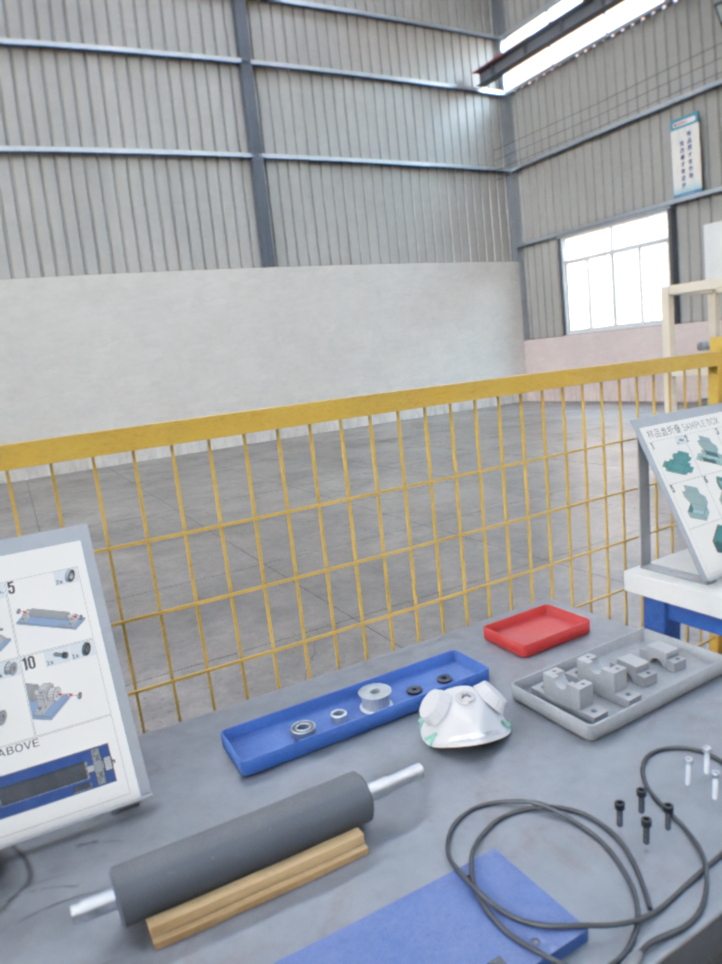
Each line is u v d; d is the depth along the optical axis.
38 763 0.683
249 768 0.745
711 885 0.520
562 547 4.121
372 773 0.731
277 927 0.531
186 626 3.458
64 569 0.764
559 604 1.154
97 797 0.692
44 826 0.663
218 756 0.795
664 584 1.202
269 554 4.684
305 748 0.777
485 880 0.544
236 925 0.537
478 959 0.468
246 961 0.500
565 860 0.571
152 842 0.650
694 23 10.486
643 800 0.607
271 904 0.557
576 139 13.117
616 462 6.737
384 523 5.229
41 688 0.710
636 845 0.577
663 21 10.958
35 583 0.746
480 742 0.729
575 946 0.478
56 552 0.767
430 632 3.064
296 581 0.975
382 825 0.644
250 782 0.737
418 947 0.485
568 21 11.669
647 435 1.230
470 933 0.492
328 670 2.786
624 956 0.464
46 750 0.690
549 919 0.496
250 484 0.925
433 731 0.775
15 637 0.718
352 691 0.896
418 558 4.221
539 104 13.804
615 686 0.807
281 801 0.609
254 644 3.137
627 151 12.145
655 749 0.706
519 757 0.730
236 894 0.552
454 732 0.752
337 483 7.239
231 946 0.516
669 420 1.271
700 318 11.521
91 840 0.659
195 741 0.834
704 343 6.194
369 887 0.566
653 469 1.203
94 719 0.719
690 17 10.521
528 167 13.542
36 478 10.702
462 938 0.489
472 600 3.404
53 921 0.554
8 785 0.665
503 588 3.526
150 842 0.650
